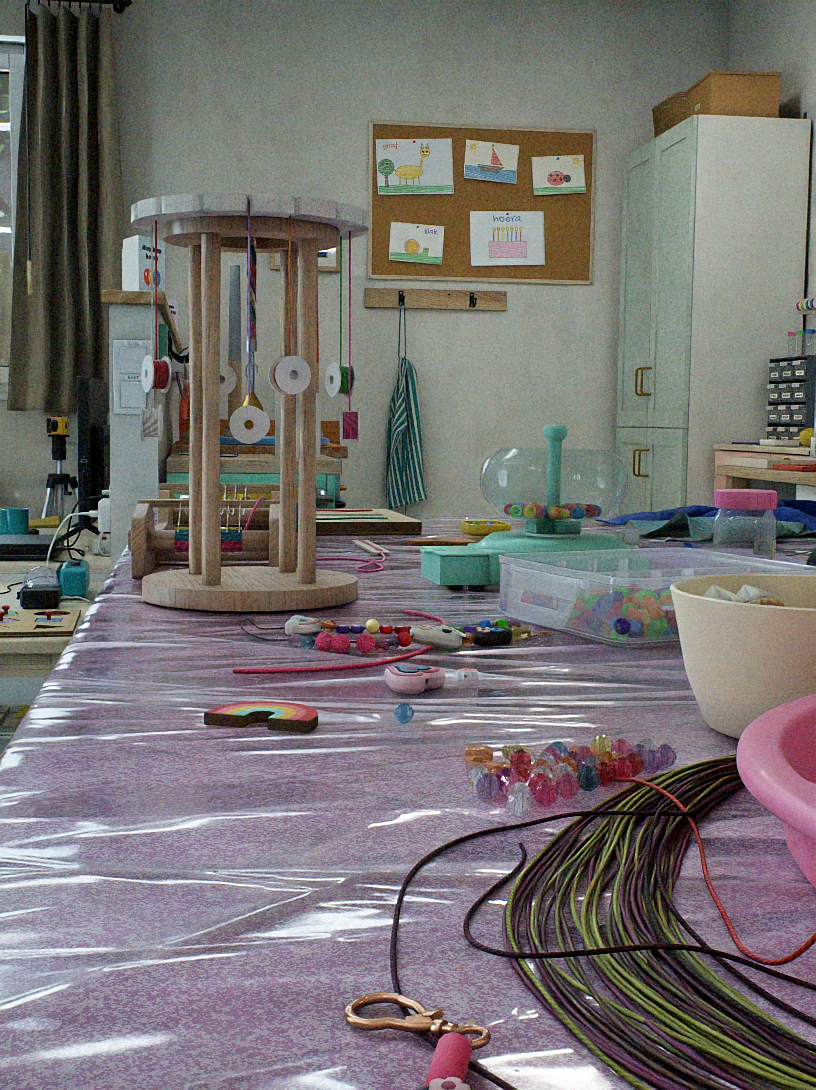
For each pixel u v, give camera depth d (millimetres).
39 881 348
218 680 616
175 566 1082
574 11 5318
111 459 2860
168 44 5102
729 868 365
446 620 809
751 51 5191
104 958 299
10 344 4988
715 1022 265
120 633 745
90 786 438
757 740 383
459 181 5301
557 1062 254
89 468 3915
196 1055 255
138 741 499
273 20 5151
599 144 5379
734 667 496
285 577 896
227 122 5159
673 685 618
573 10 5317
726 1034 263
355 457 5346
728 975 294
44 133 4912
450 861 368
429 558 976
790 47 4847
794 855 358
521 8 5286
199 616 812
